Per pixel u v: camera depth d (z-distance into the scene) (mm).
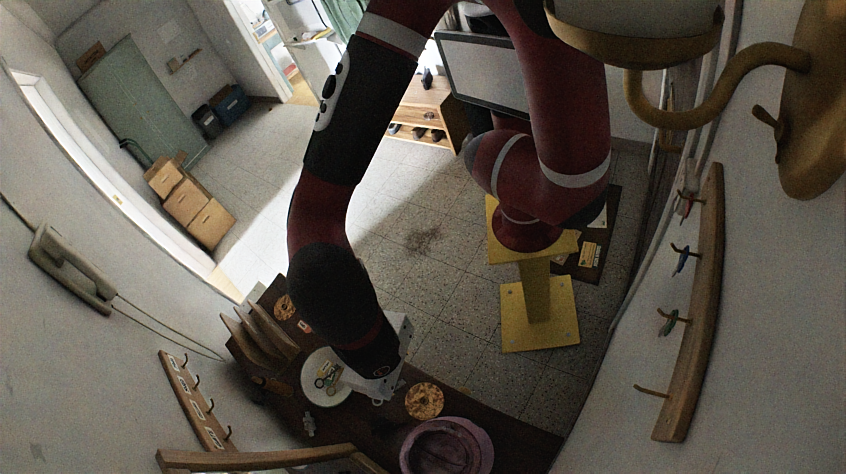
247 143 3764
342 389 659
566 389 1126
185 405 381
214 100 4444
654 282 591
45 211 429
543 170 447
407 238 2007
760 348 104
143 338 481
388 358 359
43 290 264
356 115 377
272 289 951
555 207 485
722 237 233
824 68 69
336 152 393
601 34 115
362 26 361
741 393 101
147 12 3219
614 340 979
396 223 2120
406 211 2167
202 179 3565
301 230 387
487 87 600
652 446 187
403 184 2356
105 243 684
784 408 57
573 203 452
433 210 2102
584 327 1297
